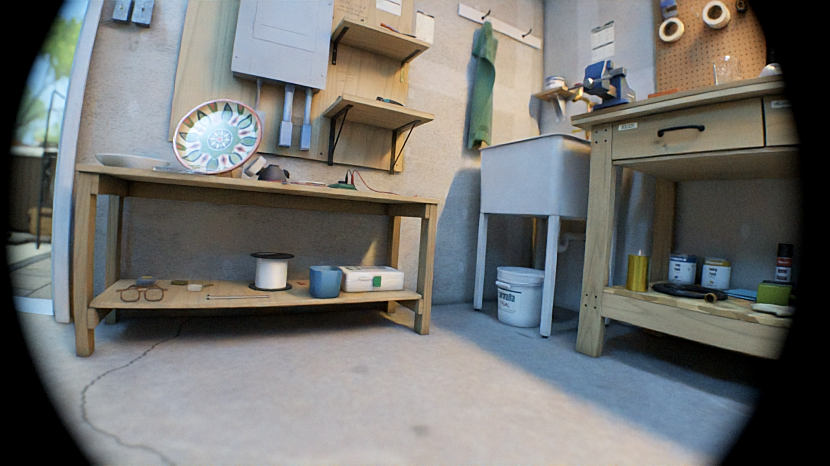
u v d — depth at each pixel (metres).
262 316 1.475
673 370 1.107
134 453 0.544
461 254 2.001
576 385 1.002
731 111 0.880
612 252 1.652
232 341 1.162
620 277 1.739
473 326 1.564
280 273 1.316
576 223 2.000
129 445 0.562
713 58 1.347
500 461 0.649
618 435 0.733
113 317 1.153
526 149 1.573
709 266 1.260
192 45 1.323
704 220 1.401
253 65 1.350
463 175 1.994
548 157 1.462
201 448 0.603
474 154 2.027
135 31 1.232
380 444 0.687
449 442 0.708
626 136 1.180
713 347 1.316
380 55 1.714
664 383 1.005
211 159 1.128
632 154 1.158
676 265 1.376
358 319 1.548
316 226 1.606
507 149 1.680
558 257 2.095
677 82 1.499
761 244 1.188
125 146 1.241
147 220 1.286
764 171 1.033
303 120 1.548
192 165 1.096
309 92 1.496
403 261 1.824
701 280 1.394
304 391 0.879
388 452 0.662
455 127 1.959
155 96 1.284
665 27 1.522
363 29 1.473
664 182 1.528
